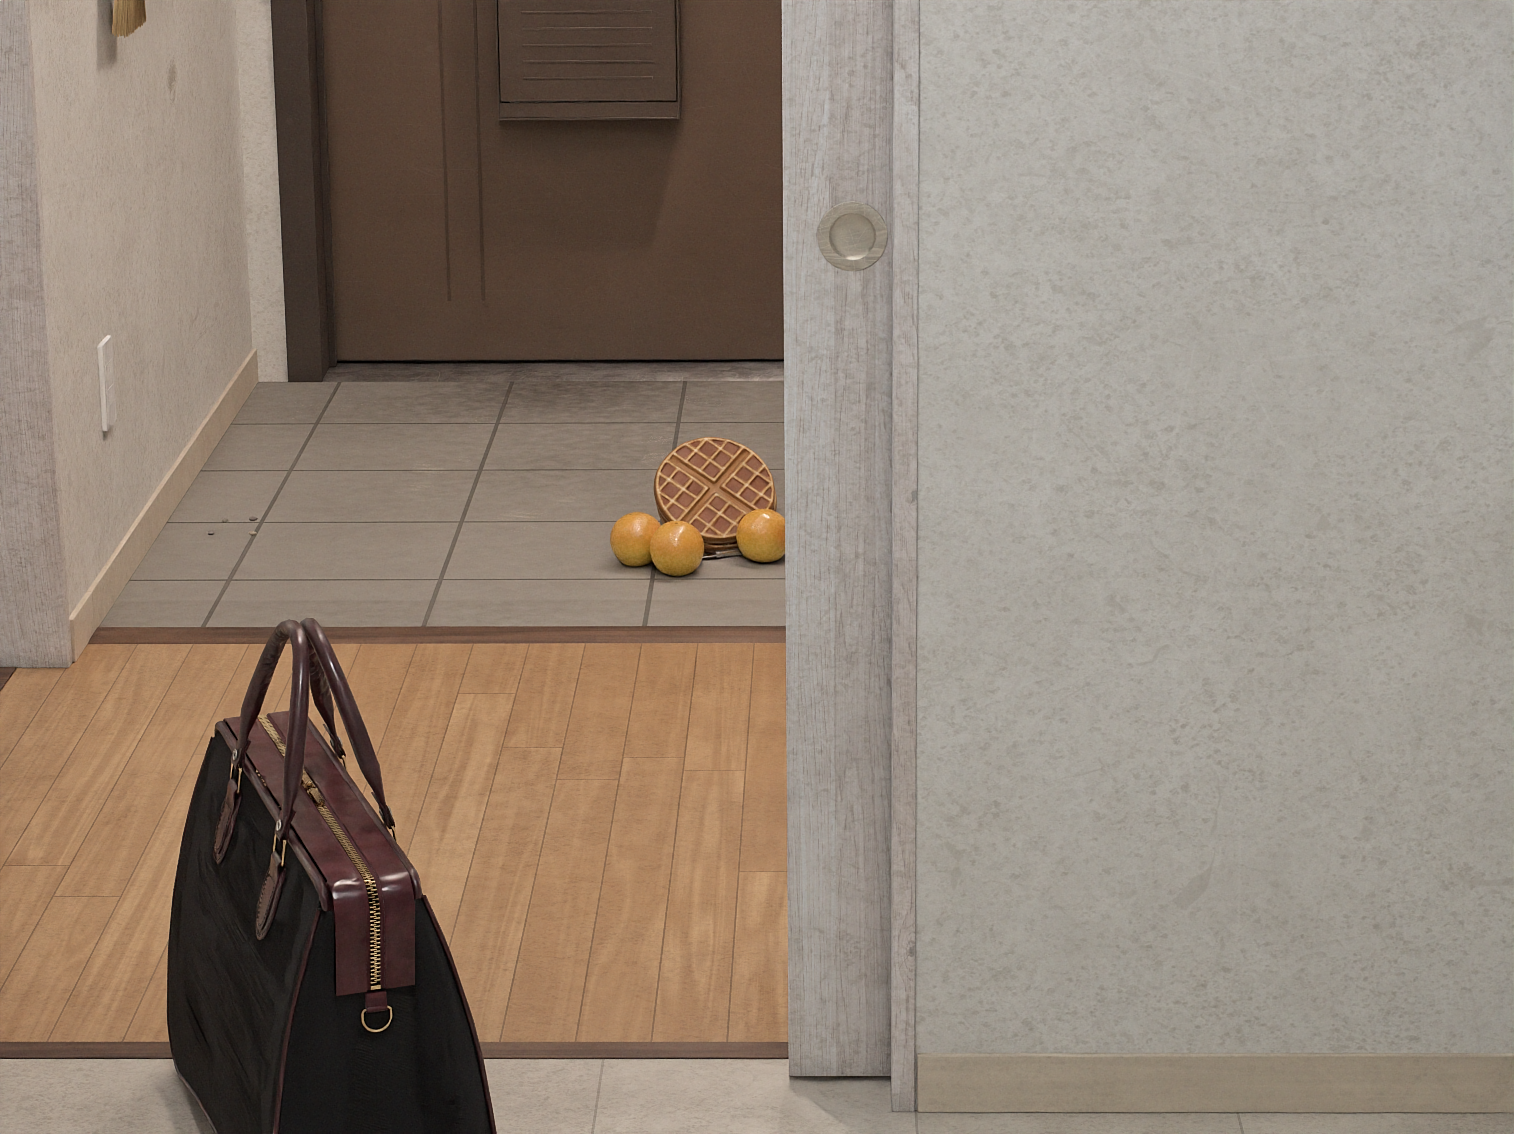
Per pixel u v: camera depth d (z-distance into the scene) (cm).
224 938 325.4
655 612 493.7
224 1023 322.9
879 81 319.1
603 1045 354.7
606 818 416.6
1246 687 328.1
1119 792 331.2
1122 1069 338.1
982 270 317.6
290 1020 301.9
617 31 610.5
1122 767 330.5
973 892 334.2
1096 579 325.5
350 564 517.2
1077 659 327.6
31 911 390.4
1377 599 325.5
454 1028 305.8
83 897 394.2
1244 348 319.2
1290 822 331.7
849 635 333.7
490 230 628.1
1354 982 336.1
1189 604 326.0
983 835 332.6
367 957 302.9
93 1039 357.6
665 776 430.1
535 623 489.3
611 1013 362.8
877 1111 340.2
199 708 455.8
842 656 334.2
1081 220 316.2
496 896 393.5
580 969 373.7
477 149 623.9
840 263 323.7
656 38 610.7
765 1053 352.6
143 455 525.2
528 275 630.2
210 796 338.1
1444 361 319.2
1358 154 314.1
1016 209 316.0
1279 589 325.4
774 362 634.5
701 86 620.3
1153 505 323.4
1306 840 332.2
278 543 528.0
